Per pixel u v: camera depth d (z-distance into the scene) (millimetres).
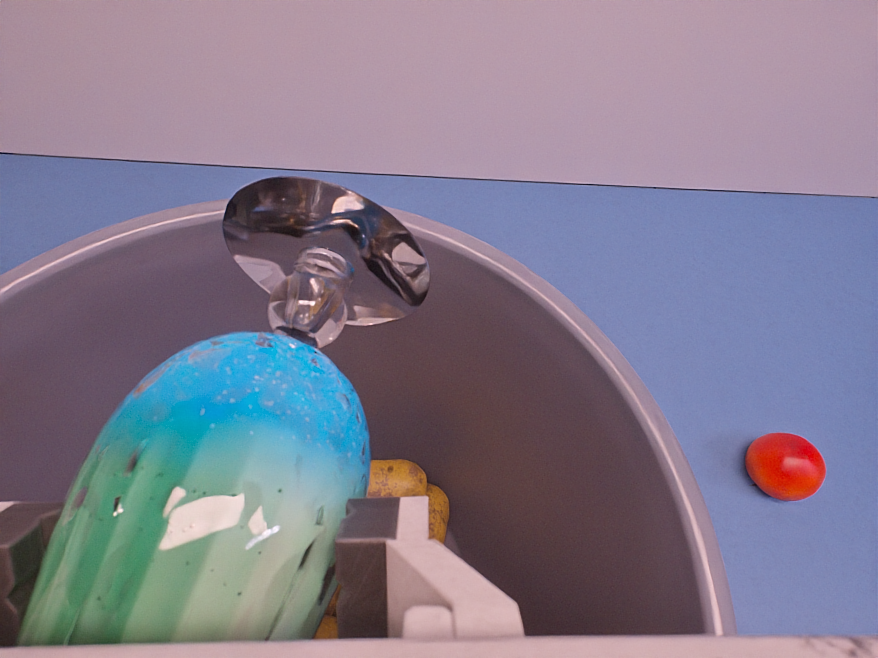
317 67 485
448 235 230
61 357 234
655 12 444
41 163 572
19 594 85
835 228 621
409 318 279
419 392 337
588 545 247
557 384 237
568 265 568
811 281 584
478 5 437
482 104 522
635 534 210
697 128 552
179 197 567
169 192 569
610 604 225
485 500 360
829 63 489
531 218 593
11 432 231
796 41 469
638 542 208
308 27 452
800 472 434
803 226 619
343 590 86
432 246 233
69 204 552
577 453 243
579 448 241
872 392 528
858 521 469
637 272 571
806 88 512
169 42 464
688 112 534
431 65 484
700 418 500
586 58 480
